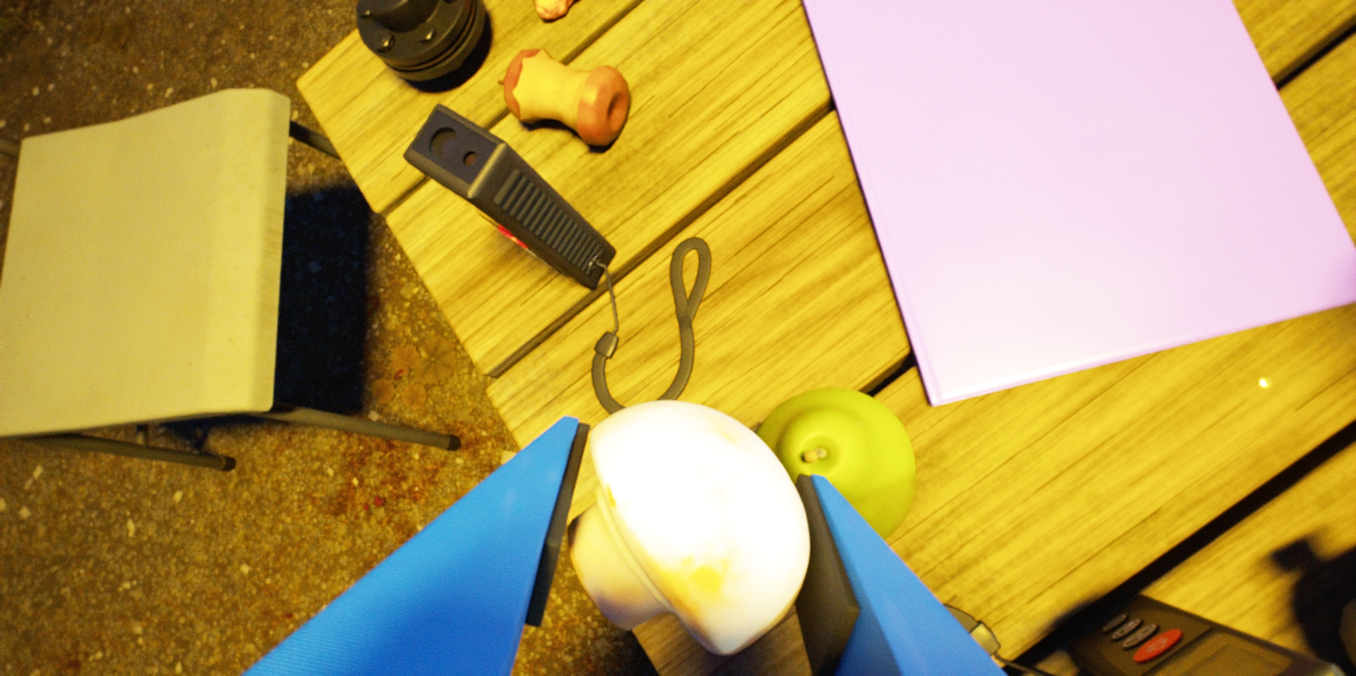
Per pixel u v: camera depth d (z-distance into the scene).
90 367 0.866
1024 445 0.304
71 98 1.626
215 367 0.810
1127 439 0.295
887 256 0.325
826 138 0.354
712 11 0.385
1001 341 0.305
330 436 1.273
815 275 0.342
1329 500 0.274
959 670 0.073
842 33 0.352
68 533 1.379
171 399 0.815
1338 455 0.278
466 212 0.399
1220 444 0.286
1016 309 0.306
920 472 0.313
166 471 1.349
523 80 0.366
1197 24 0.311
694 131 0.373
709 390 0.344
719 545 0.082
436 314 1.267
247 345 0.820
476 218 0.397
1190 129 0.303
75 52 1.654
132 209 0.897
